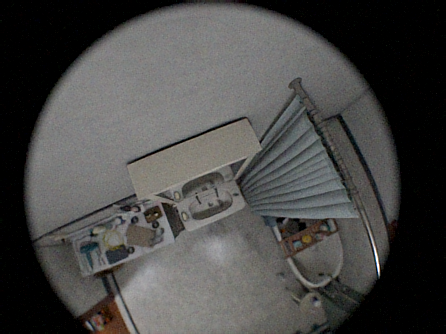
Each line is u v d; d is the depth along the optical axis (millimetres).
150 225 1608
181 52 337
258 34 354
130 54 293
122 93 377
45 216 851
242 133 726
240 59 419
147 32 263
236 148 716
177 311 2264
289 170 924
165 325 2229
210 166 704
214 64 406
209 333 2215
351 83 793
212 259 2378
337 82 738
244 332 2217
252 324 2236
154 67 347
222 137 723
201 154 711
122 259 1554
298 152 791
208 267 2362
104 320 2067
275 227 1862
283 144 869
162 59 336
